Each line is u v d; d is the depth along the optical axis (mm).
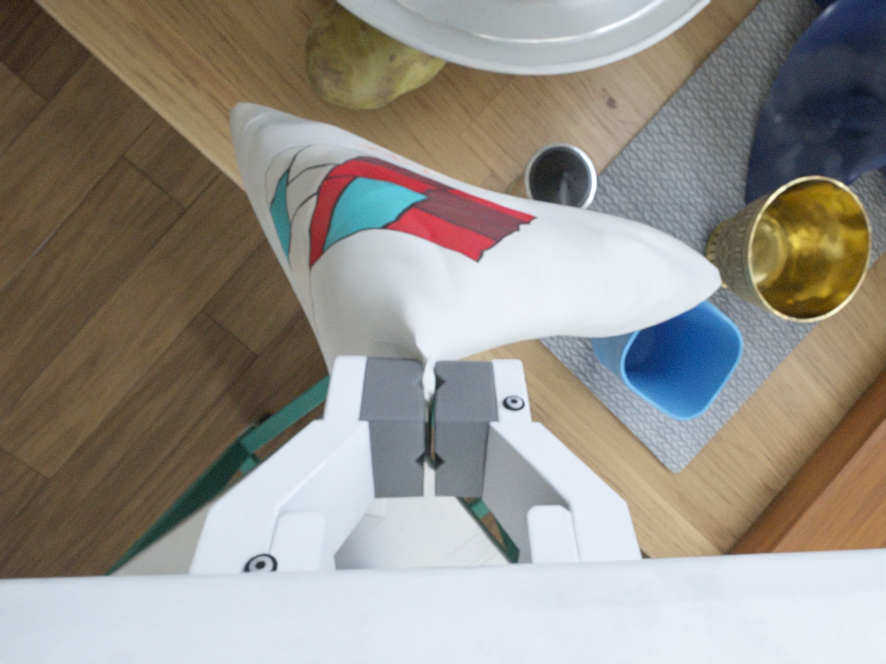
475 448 97
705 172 427
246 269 1145
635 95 410
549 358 437
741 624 63
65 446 1143
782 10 414
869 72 435
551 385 442
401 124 382
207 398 1180
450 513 627
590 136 409
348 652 56
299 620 57
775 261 435
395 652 56
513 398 97
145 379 1148
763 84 422
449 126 389
